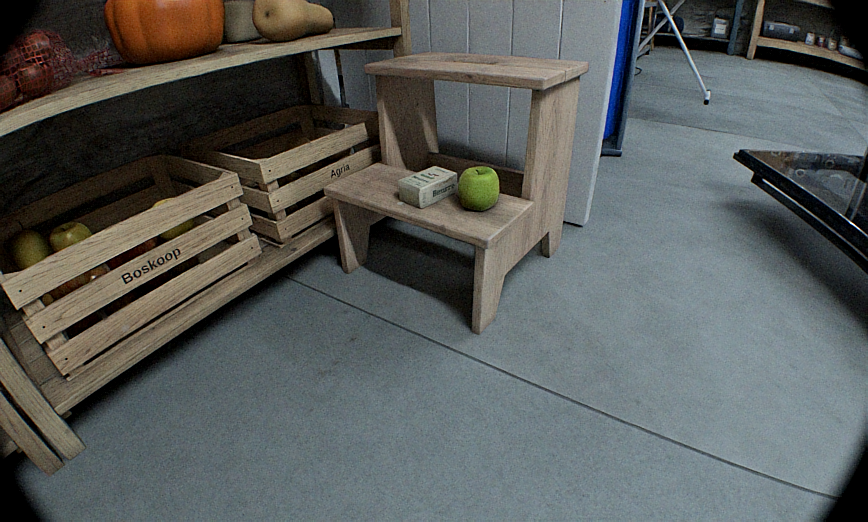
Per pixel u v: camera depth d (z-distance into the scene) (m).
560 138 0.792
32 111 0.425
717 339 0.733
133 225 0.602
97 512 0.497
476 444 0.590
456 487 0.537
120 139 0.850
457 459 0.572
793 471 0.503
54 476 0.535
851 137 1.786
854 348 0.675
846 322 0.735
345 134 0.934
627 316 0.801
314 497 0.531
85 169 0.806
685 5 4.577
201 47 0.661
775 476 0.502
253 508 0.517
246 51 0.672
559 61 0.780
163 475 0.553
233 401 0.668
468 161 1.000
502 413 0.632
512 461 0.565
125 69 0.654
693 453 0.550
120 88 0.509
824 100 2.480
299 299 0.893
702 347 0.719
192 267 0.755
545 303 0.846
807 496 0.466
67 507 0.495
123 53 0.629
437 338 0.775
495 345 0.754
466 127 1.146
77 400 0.561
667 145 1.637
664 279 0.894
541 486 0.531
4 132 0.403
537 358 0.723
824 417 0.566
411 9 1.061
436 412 0.639
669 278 0.896
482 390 0.671
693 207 1.174
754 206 1.169
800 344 0.702
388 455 0.581
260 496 0.531
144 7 0.576
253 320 0.840
